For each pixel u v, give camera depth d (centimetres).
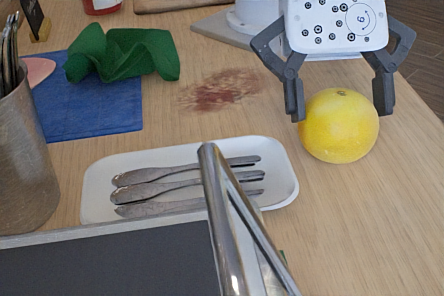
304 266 42.6
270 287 32.4
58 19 90.0
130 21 86.6
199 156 14.8
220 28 78.8
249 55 73.4
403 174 50.9
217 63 72.1
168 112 62.8
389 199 48.2
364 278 41.2
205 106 63.4
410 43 51.1
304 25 48.3
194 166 51.5
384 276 41.1
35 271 32.8
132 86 68.1
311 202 48.7
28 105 43.7
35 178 45.8
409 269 41.5
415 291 39.7
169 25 83.9
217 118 61.1
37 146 45.6
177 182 49.8
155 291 31.0
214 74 69.7
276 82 66.9
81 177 54.0
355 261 42.6
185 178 51.6
